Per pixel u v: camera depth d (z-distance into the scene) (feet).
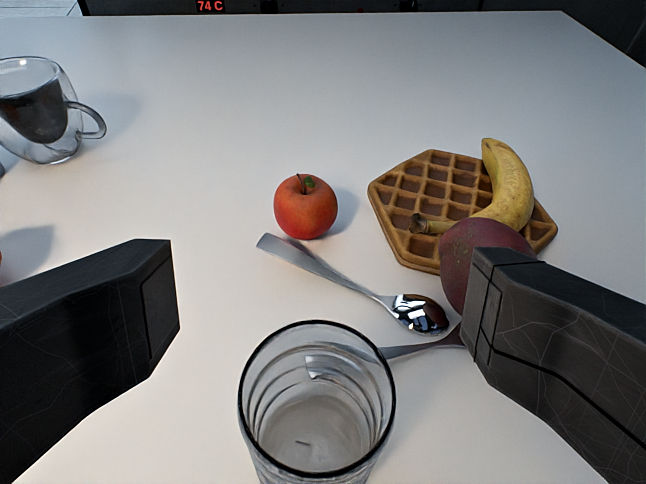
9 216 1.292
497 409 0.952
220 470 0.842
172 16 2.432
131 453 0.856
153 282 0.286
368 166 1.546
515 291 0.258
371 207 1.395
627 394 0.201
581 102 1.953
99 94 1.806
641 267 1.267
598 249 1.310
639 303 0.233
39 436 0.218
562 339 0.237
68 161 1.487
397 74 2.061
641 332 0.202
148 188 1.409
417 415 0.935
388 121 1.764
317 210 1.142
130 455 0.854
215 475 0.836
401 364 1.016
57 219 1.292
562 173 1.571
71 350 0.233
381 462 0.866
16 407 0.203
